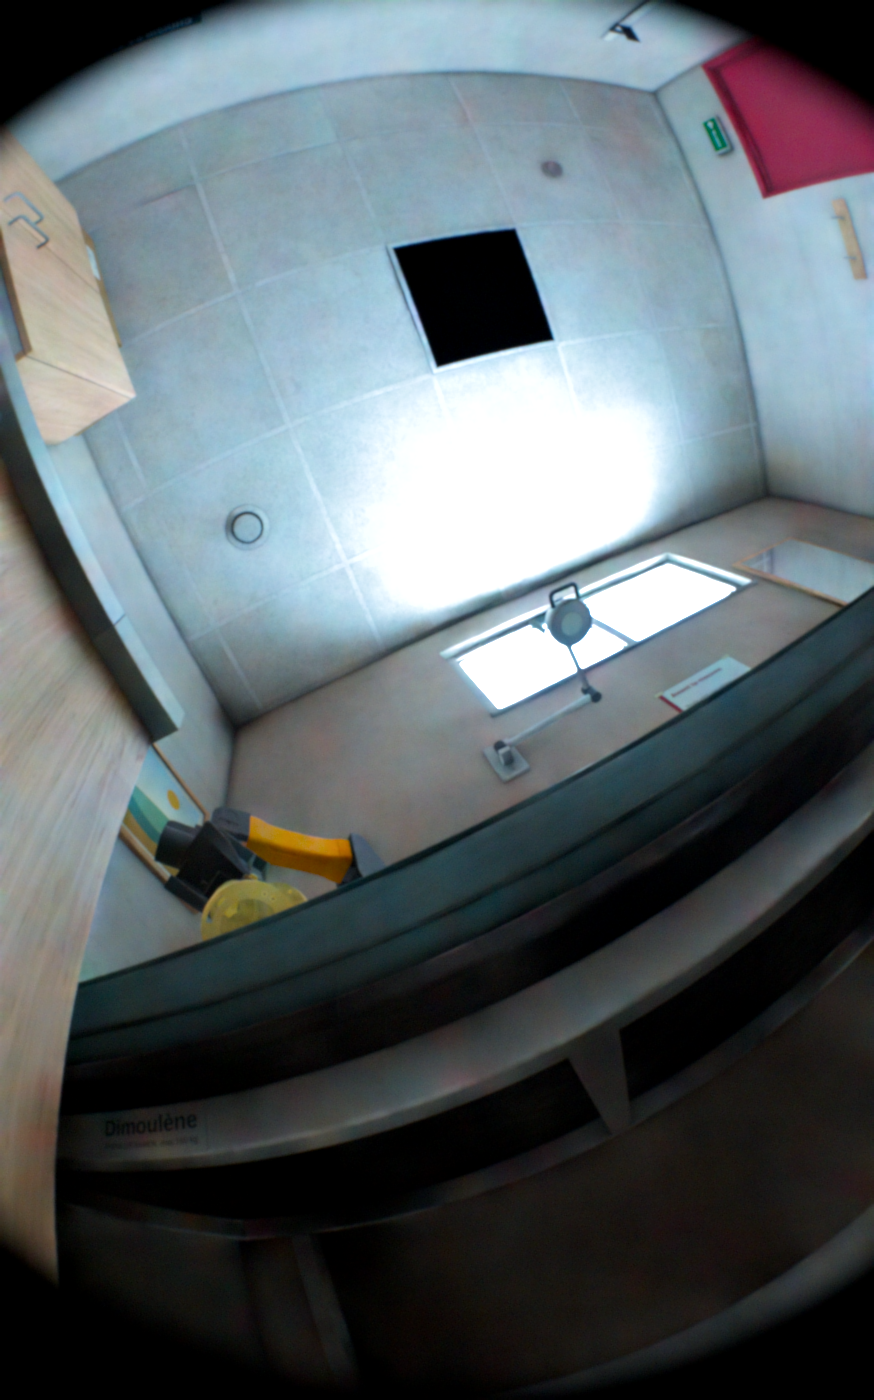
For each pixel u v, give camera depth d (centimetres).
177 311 128.0
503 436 189.0
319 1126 16.3
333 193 122.5
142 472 150.4
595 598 207.3
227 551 174.7
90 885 19.7
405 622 211.1
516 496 202.0
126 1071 16.2
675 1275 27.5
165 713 34.4
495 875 21.5
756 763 22.2
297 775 158.7
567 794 24.3
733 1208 33.4
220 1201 32.1
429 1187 44.0
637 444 207.9
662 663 145.5
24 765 18.4
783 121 80.6
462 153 124.5
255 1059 17.5
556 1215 41.8
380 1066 18.7
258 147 102.1
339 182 120.6
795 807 22.7
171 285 122.1
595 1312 25.8
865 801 20.7
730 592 164.7
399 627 211.2
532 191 139.9
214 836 55.8
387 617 207.6
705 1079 46.4
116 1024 18.2
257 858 58.7
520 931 19.1
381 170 121.8
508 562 214.2
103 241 101.7
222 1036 17.7
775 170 107.7
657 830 21.4
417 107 107.6
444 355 165.9
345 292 144.9
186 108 76.0
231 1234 35.9
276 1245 41.6
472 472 192.1
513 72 102.2
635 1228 36.4
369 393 165.9
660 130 128.5
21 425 22.1
